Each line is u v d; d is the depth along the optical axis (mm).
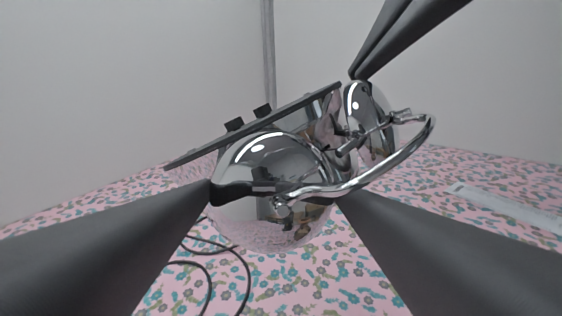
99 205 601
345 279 387
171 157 844
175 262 424
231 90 1006
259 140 88
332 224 507
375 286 374
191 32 807
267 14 1034
